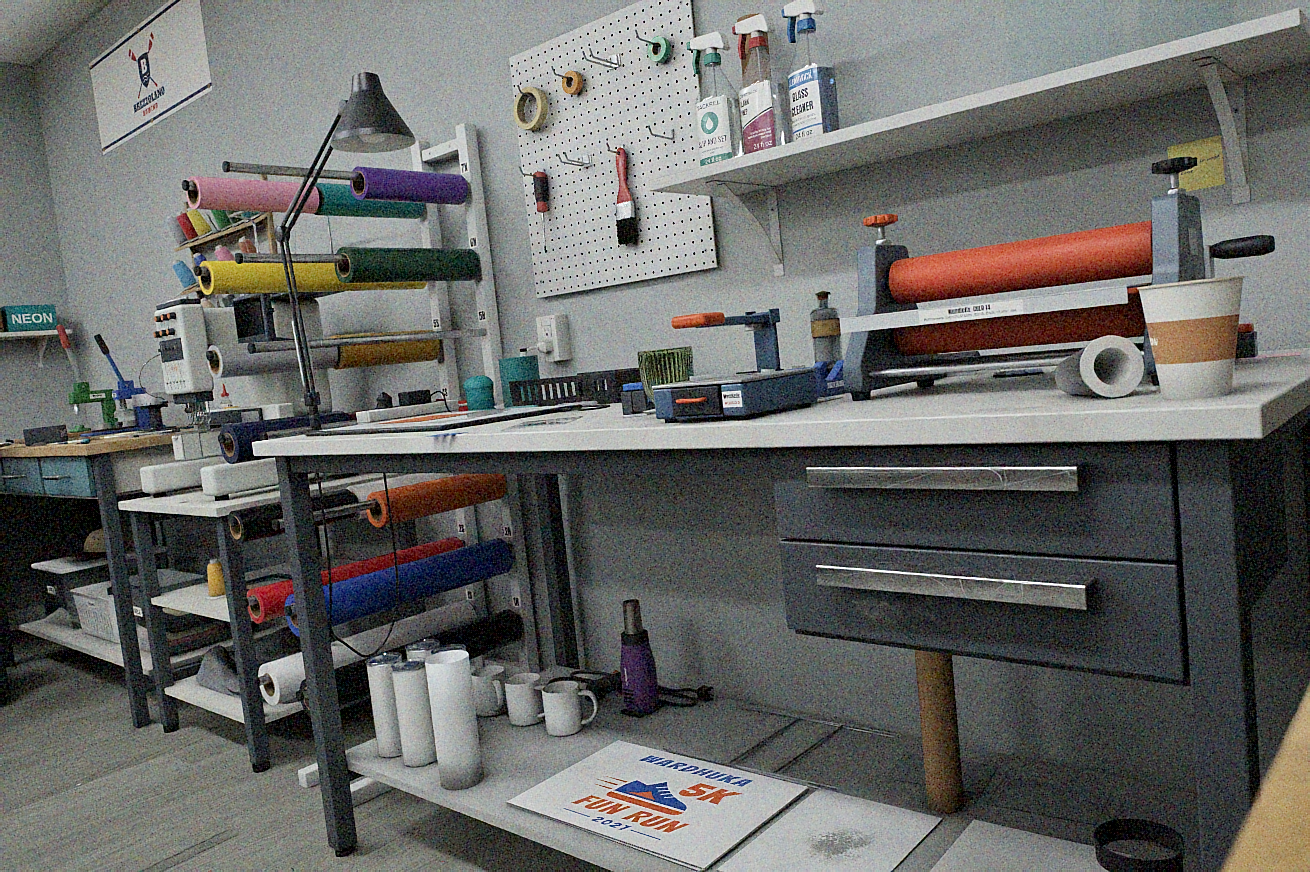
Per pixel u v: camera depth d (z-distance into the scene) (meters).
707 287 2.208
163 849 2.192
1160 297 0.909
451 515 2.965
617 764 1.890
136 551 2.929
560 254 2.475
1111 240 1.181
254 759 2.574
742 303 2.150
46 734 3.071
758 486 2.186
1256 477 1.173
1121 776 1.740
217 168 3.653
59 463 3.153
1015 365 1.206
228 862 2.098
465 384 2.249
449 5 2.665
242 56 3.426
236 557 2.542
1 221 4.633
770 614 2.211
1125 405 0.918
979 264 1.289
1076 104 1.550
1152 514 0.909
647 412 1.526
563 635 2.550
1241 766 0.887
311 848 2.121
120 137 4.181
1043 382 1.323
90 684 3.581
